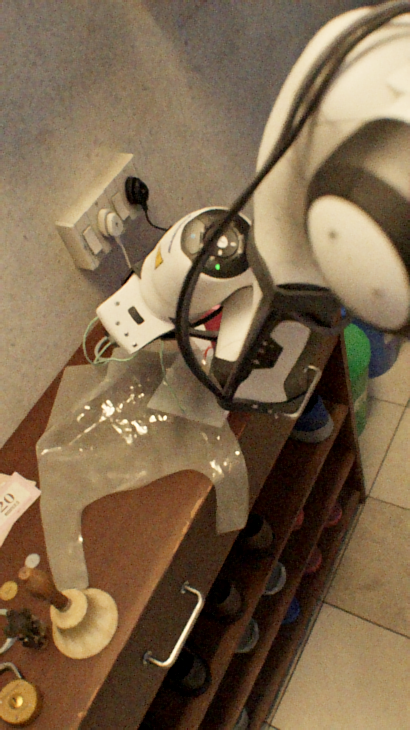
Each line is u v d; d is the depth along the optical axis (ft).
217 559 3.163
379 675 4.722
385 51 1.108
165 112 3.732
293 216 1.423
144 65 3.483
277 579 4.439
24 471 3.116
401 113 0.913
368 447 5.882
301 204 1.367
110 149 3.418
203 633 3.781
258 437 3.236
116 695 2.622
